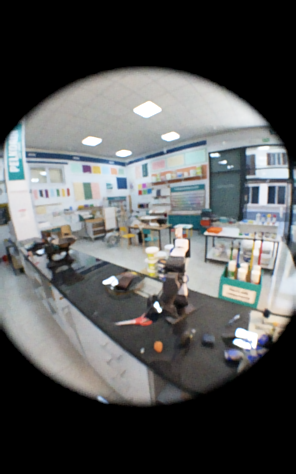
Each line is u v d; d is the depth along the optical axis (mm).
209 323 758
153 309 534
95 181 8060
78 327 1191
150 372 666
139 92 3116
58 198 6655
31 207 3439
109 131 5148
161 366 562
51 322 2096
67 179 6867
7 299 2633
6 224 5132
